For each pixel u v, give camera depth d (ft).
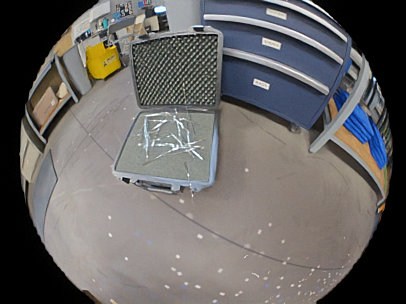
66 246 1.076
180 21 1.504
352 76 5.828
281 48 1.144
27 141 1.138
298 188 1.779
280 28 0.864
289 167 1.973
